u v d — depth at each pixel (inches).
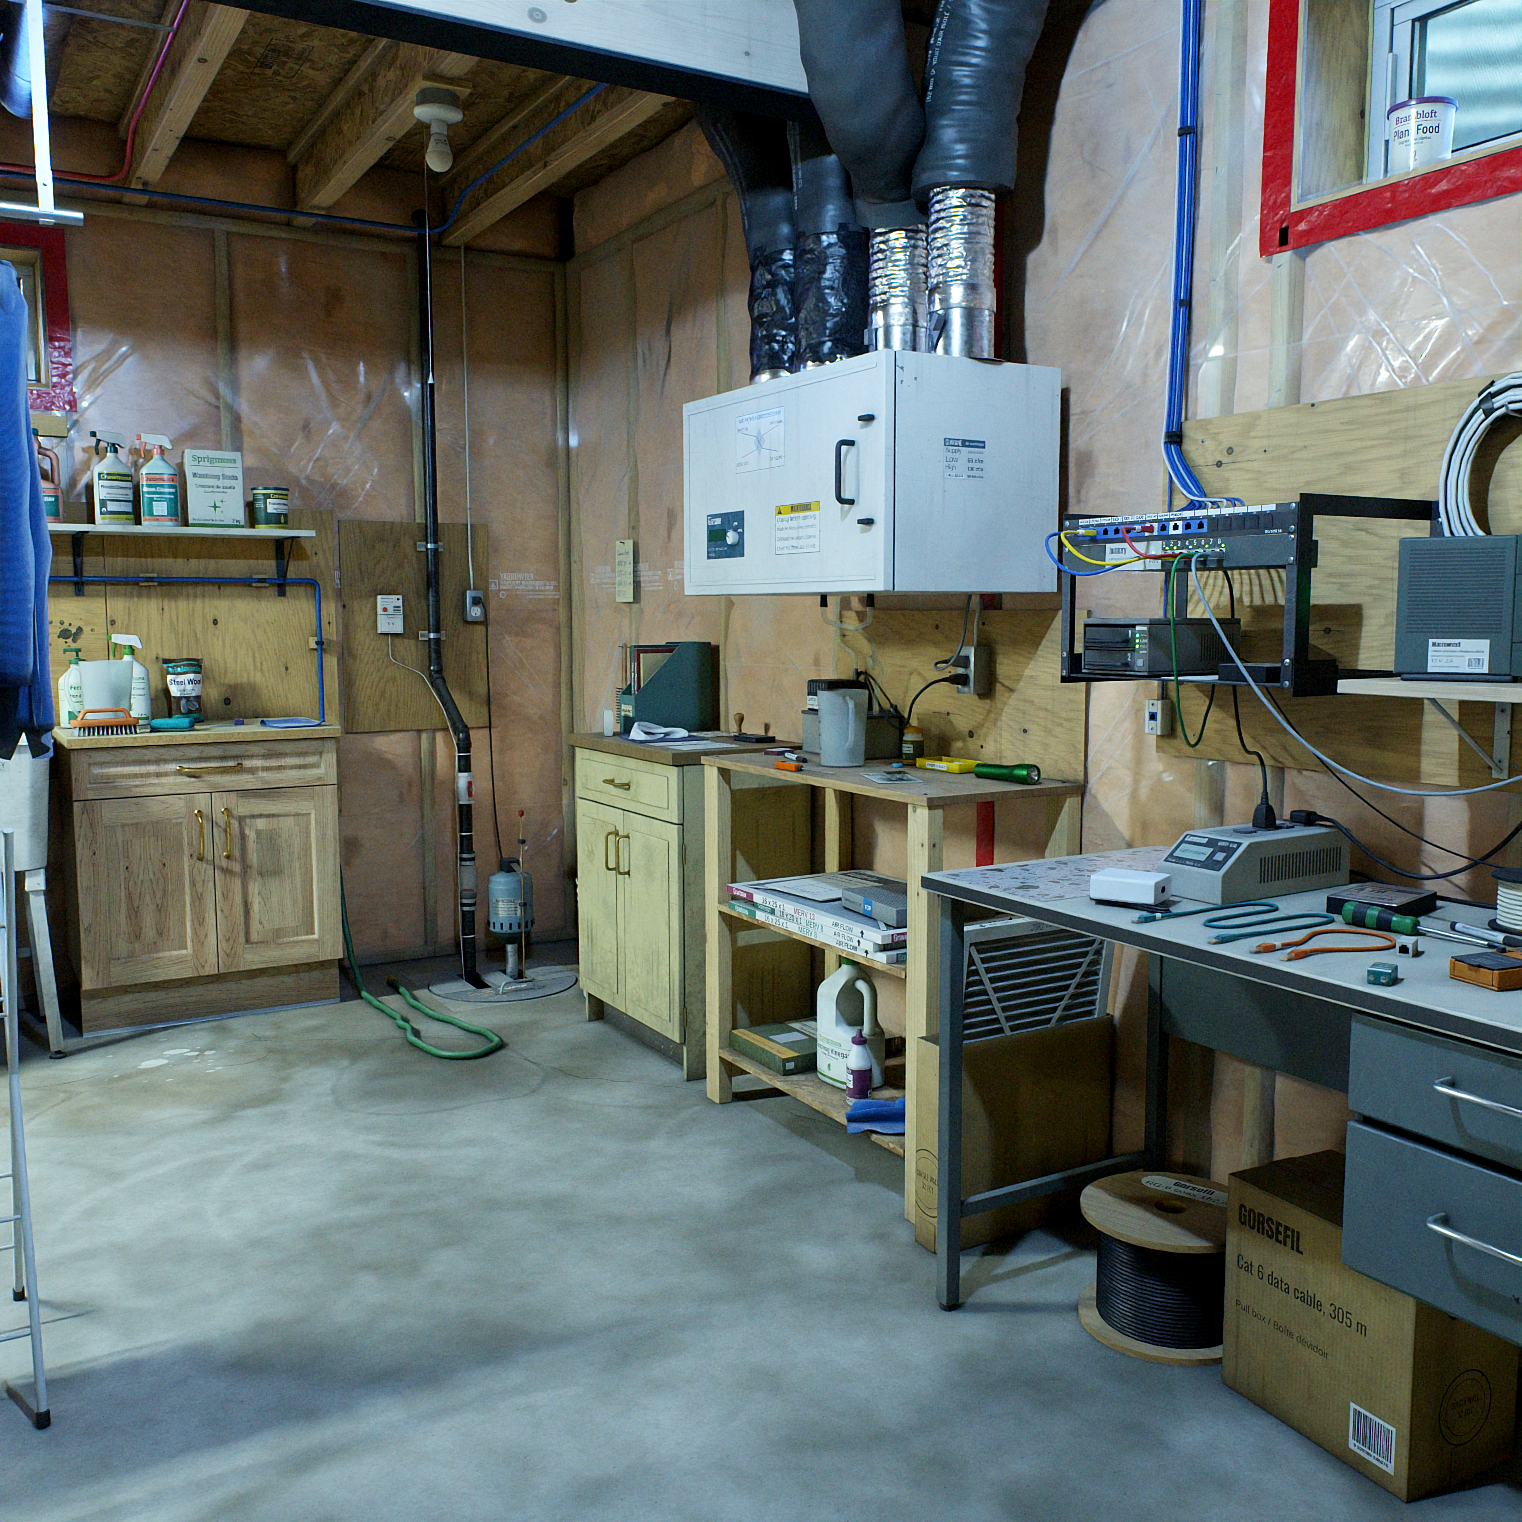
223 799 161.32
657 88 105.32
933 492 105.08
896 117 101.38
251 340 175.96
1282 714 94.35
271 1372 88.42
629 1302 97.29
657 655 161.75
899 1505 75.13
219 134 170.96
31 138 161.84
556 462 198.61
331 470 182.38
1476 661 76.01
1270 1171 85.82
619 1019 161.11
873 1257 103.99
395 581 187.28
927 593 117.88
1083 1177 101.38
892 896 118.59
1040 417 109.64
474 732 195.21
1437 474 84.92
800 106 109.13
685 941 141.49
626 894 151.02
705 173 161.87
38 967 163.21
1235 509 83.08
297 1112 134.43
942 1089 94.62
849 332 120.26
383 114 141.18
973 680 120.66
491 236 190.25
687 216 168.23
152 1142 126.89
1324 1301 79.46
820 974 149.58
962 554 106.96
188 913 160.55
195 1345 91.70
